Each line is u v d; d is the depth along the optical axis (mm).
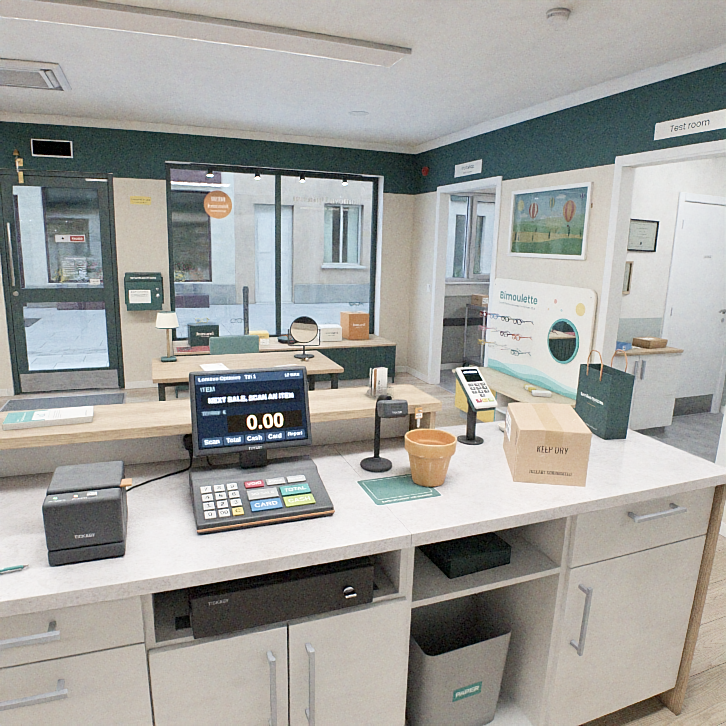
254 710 1244
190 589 1161
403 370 6975
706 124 3048
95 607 1061
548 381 4420
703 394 5417
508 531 1722
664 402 4710
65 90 4061
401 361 6952
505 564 1537
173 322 3665
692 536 1694
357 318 6409
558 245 4271
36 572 1052
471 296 7117
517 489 1498
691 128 3139
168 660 1141
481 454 1748
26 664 1037
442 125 5201
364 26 2861
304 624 1243
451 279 7063
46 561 1090
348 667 1314
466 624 1811
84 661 1075
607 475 1605
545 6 2531
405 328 6876
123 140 5334
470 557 1477
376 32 2940
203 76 3807
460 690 1580
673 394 4731
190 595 1154
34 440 1328
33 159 5090
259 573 1135
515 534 1705
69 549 1078
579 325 4062
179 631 1181
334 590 1252
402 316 6827
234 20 2807
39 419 1395
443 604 1760
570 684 1631
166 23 2777
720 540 3032
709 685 1981
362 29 2903
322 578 1234
